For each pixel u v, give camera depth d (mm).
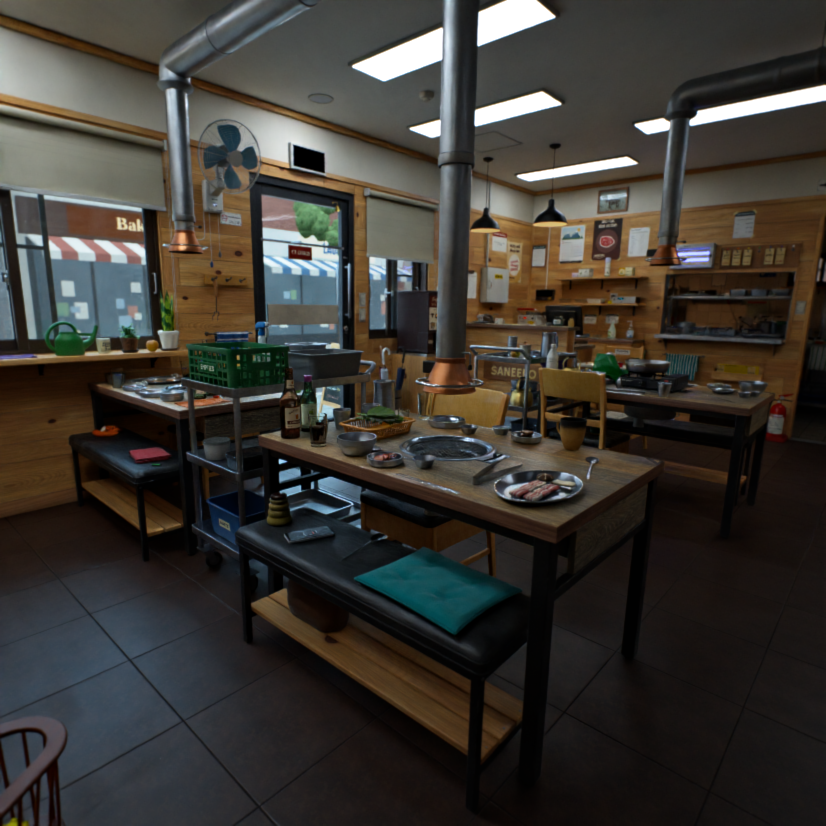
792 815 1290
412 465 1639
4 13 2634
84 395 3207
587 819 1275
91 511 3101
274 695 1666
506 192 6121
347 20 2664
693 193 5402
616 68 3143
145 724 1541
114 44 2943
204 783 1354
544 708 1328
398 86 3459
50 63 2848
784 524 3077
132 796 1314
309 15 2622
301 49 2975
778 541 2846
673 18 2590
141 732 1511
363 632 1775
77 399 3182
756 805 1316
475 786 1274
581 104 3709
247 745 1474
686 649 1925
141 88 3191
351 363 2444
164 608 2130
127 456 2676
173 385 3123
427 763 1426
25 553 2571
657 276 5739
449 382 1736
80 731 1510
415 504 1496
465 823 1260
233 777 1373
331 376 2376
